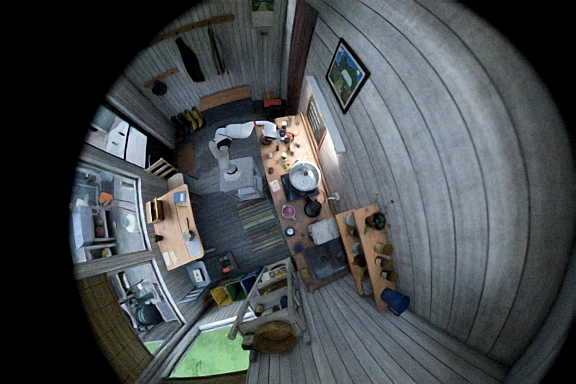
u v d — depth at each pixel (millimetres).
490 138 159
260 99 1817
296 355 626
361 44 278
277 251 2132
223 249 1809
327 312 1009
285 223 1317
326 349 641
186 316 954
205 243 1687
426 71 194
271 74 1340
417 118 327
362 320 809
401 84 294
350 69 419
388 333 625
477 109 149
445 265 430
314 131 1149
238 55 749
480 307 278
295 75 1039
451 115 223
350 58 371
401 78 277
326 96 727
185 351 596
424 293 575
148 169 687
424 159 385
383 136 508
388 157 541
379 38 208
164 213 907
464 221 319
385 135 496
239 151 1826
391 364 427
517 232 157
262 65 1096
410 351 453
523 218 137
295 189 1145
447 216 378
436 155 335
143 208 712
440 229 421
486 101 117
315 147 1307
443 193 367
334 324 850
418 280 603
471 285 320
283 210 1206
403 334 573
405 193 535
